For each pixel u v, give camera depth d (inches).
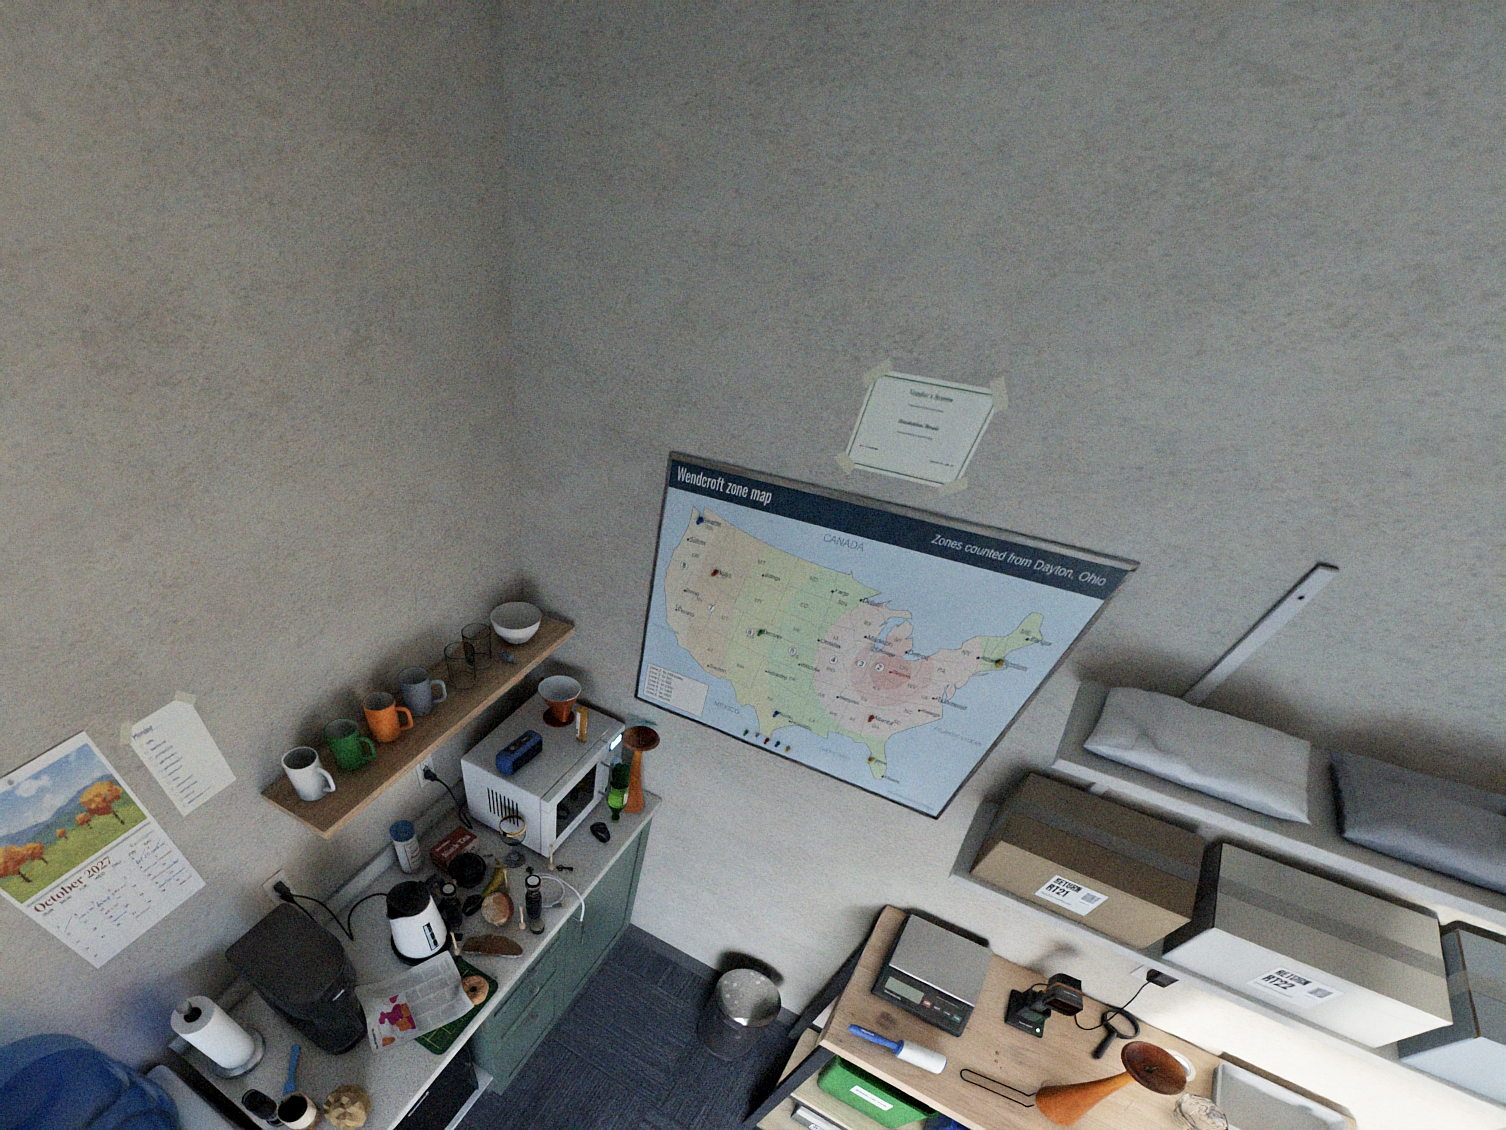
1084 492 38.91
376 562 52.21
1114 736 39.10
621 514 57.68
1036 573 42.68
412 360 45.96
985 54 30.45
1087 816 48.25
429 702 58.73
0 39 24.65
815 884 75.80
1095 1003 63.50
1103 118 29.79
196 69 29.51
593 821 78.66
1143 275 32.17
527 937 68.61
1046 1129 56.29
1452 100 25.07
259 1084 59.28
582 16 37.44
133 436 34.39
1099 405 36.09
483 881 73.27
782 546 51.01
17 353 29.21
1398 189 26.90
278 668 49.37
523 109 41.97
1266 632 38.02
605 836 74.96
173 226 31.54
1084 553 40.49
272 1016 63.42
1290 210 28.65
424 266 43.25
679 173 39.67
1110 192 31.06
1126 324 33.55
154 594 39.22
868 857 68.29
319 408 42.05
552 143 42.30
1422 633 34.92
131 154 29.11
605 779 77.63
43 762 38.51
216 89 30.40
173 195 30.98
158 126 29.39
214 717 46.83
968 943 65.58
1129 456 36.77
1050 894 47.39
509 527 63.93
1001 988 64.63
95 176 28.52
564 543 63.38
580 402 52.92
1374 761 37.41
